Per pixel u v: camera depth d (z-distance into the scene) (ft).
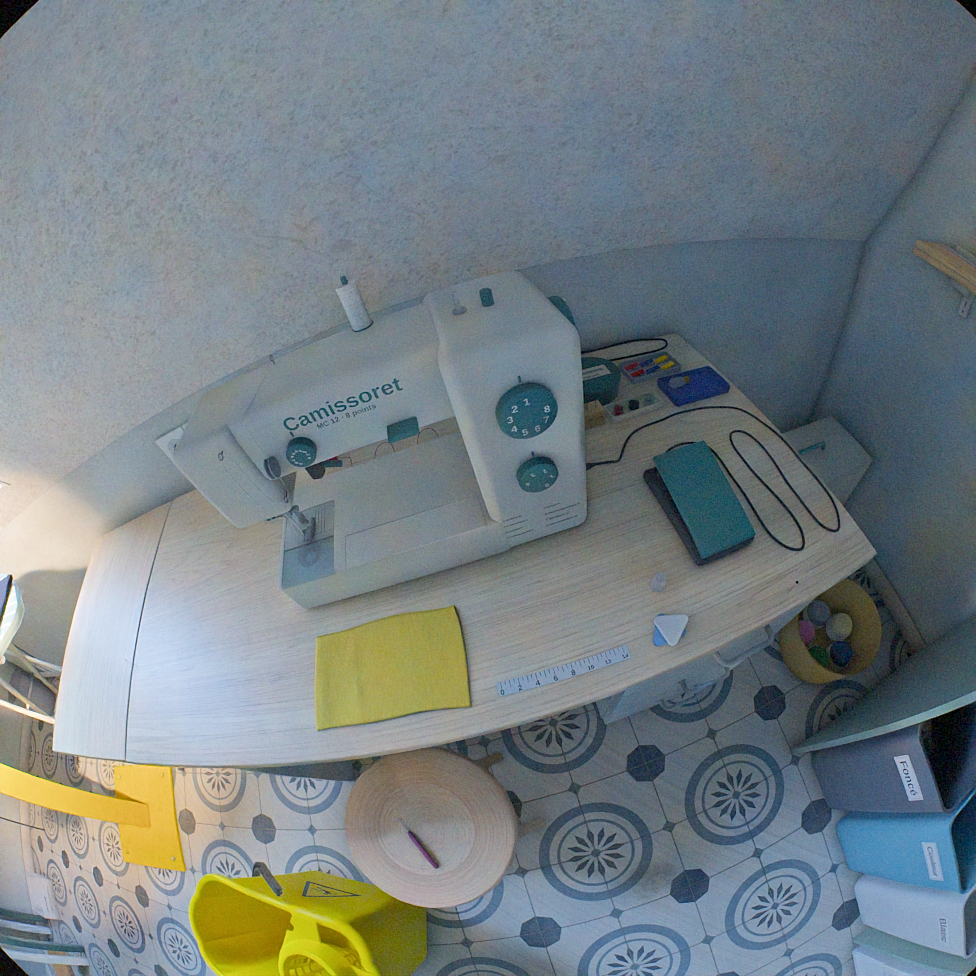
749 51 0.782
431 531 1.561
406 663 1.480
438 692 1.386
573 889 2.281
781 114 1.110
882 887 1.091
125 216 0.879
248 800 3.046
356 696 1.416
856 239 2.135
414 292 2.026
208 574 1.952
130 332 1.397
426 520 1.600
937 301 1.694
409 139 1.156
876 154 1.215
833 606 3.209
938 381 1.975
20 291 0.766
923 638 2.516
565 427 1.257
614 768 2.948
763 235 2.093
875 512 3.152
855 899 1.313
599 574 1.583
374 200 1.391
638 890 2.157
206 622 1.745
